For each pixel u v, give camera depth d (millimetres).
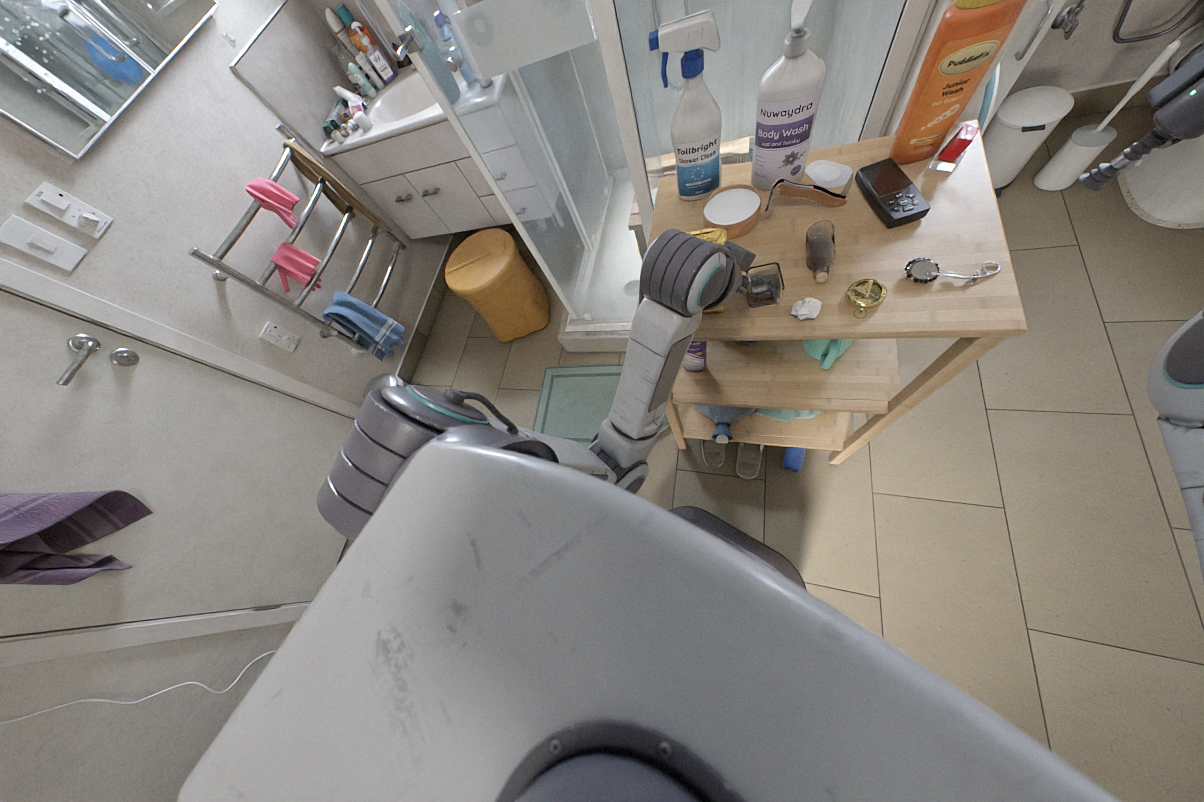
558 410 1575
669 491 1298
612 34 625
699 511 1048
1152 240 1106
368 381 1743
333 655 125
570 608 105
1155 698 796
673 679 91
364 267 1691
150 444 1100
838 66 1059
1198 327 216
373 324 1580
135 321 1049
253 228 1299
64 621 975
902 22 549
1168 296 1044
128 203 1032
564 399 1586
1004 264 488
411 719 108
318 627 131
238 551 1315
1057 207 1228
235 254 1256
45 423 930
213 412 1229
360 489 211
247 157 1272
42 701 948
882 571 1023
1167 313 1031
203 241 1180
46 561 915
